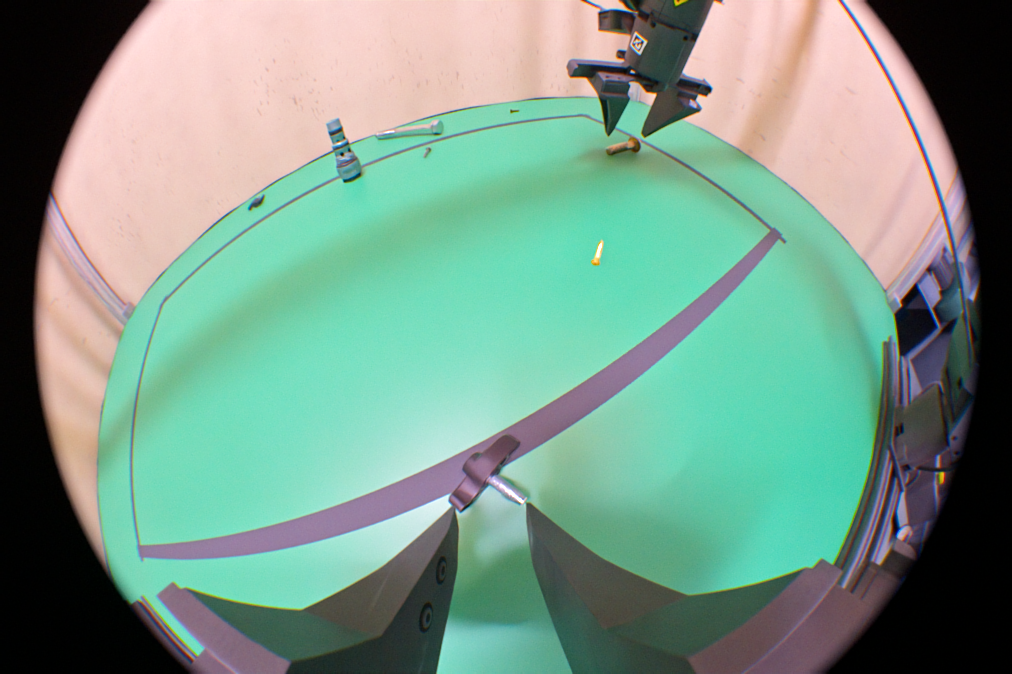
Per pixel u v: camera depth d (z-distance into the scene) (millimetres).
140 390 106
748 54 223
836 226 246
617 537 85
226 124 205
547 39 383
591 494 98
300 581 64
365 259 187
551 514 94
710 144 376
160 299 198
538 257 179
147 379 116
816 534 51
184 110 123
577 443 112
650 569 74
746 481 88
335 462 106
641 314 150
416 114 411
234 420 111
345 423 118
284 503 89
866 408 81
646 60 144
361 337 147
